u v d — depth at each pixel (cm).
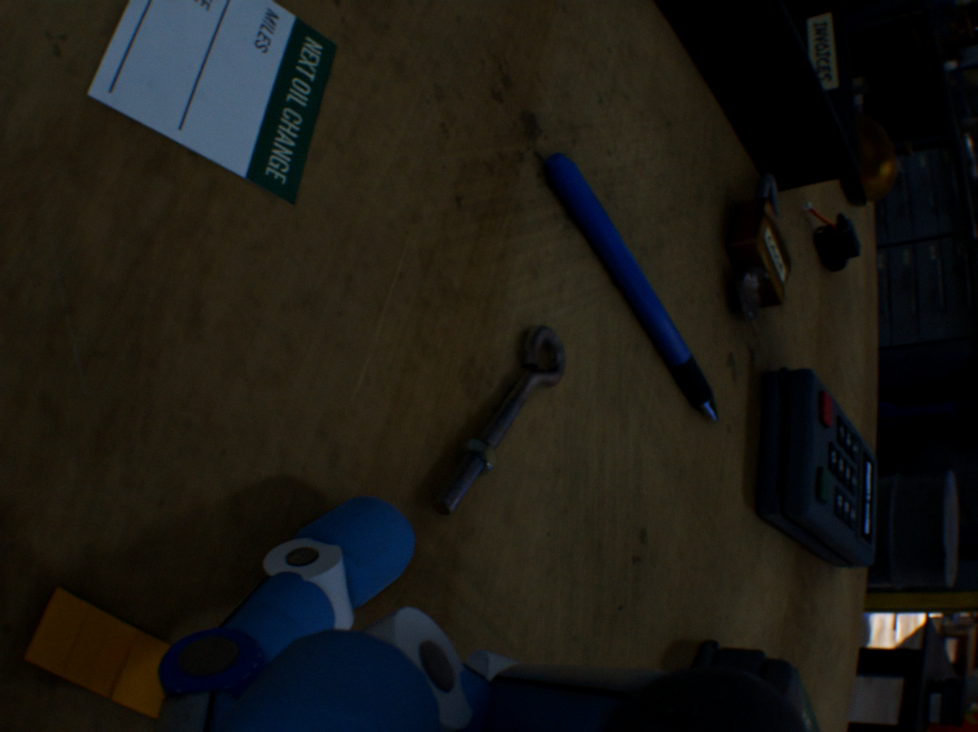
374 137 19.9
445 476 20.7
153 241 14.8
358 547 15.2
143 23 14.8
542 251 25.2
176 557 14.6
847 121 43.0
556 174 25.4
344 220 18.9
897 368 357.0
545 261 25.3
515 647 22.2
